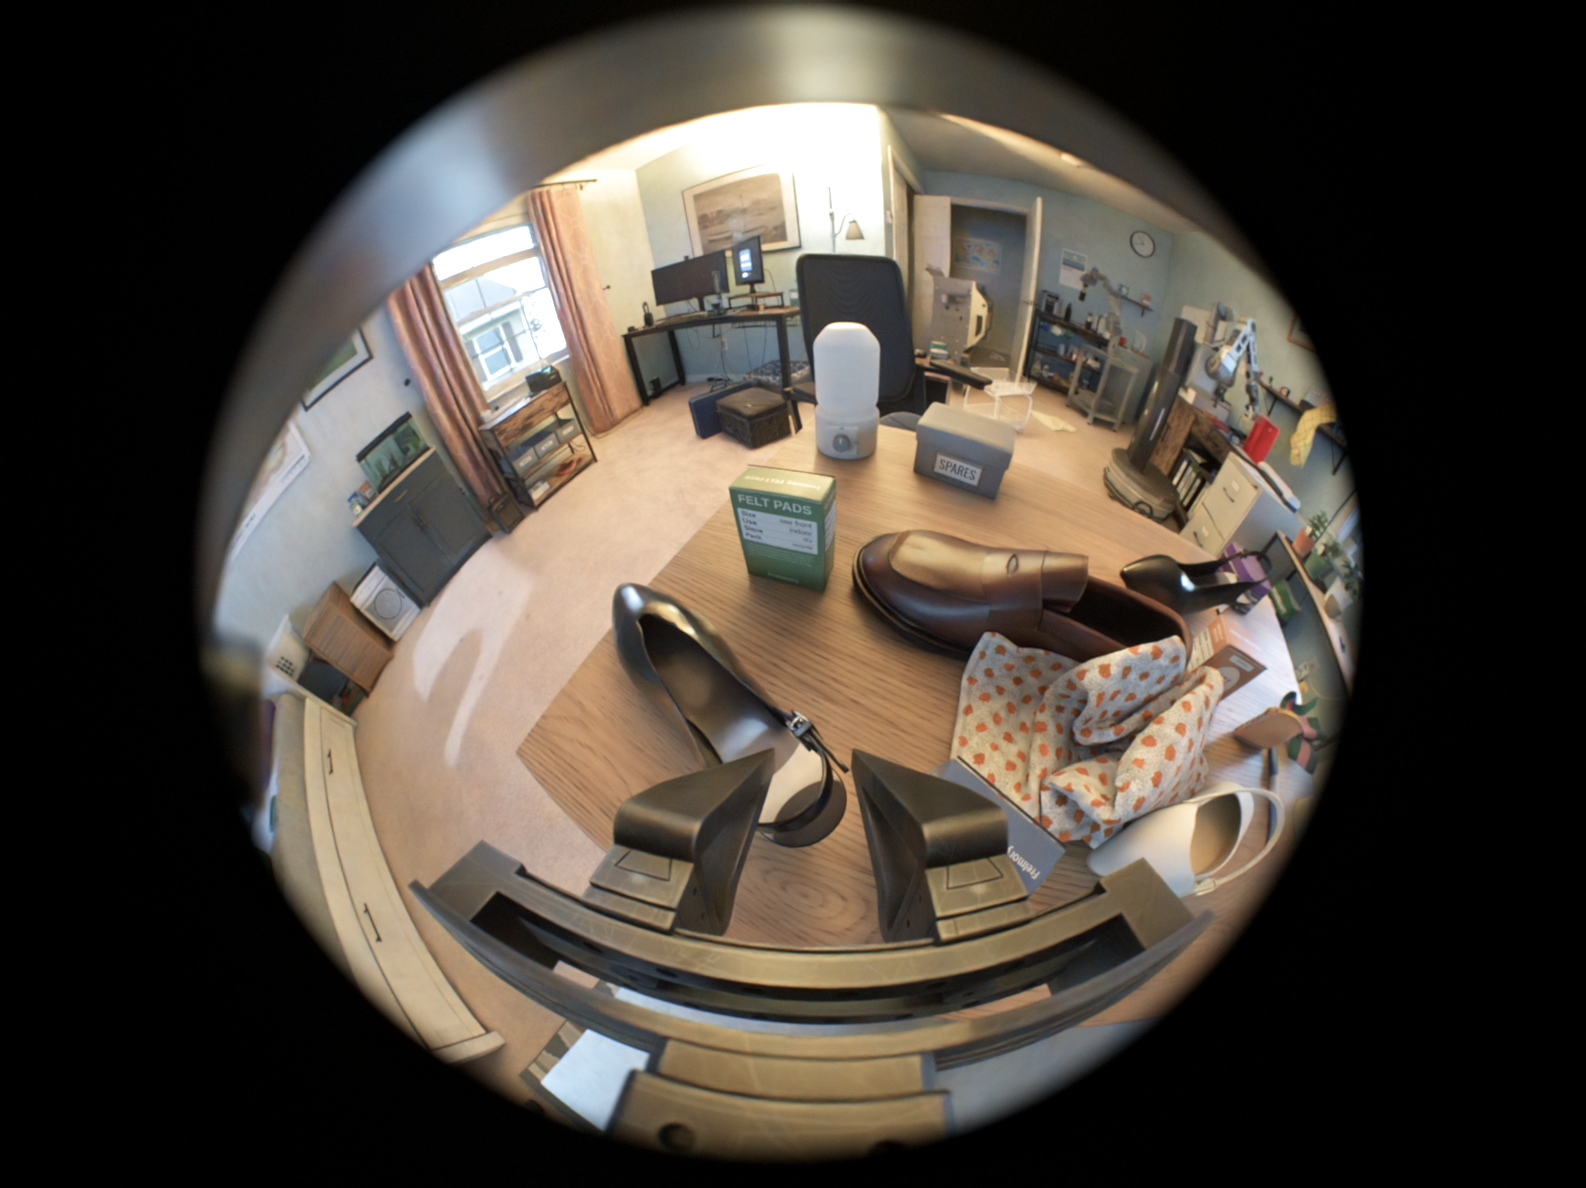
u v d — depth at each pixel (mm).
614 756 218
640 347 2578
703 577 322
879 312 840
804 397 800
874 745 209
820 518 232
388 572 1231
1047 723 174
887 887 66
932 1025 123
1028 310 1886
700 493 1721
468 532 1613
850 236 1233
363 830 468
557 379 1645
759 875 160
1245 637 91
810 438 477
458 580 1574
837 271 719
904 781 80
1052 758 159
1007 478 382
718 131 984
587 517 1736
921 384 1043
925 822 54
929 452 367
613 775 208
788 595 298
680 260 2078
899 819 65
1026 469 395
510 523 1763
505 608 1364
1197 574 206
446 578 1564
